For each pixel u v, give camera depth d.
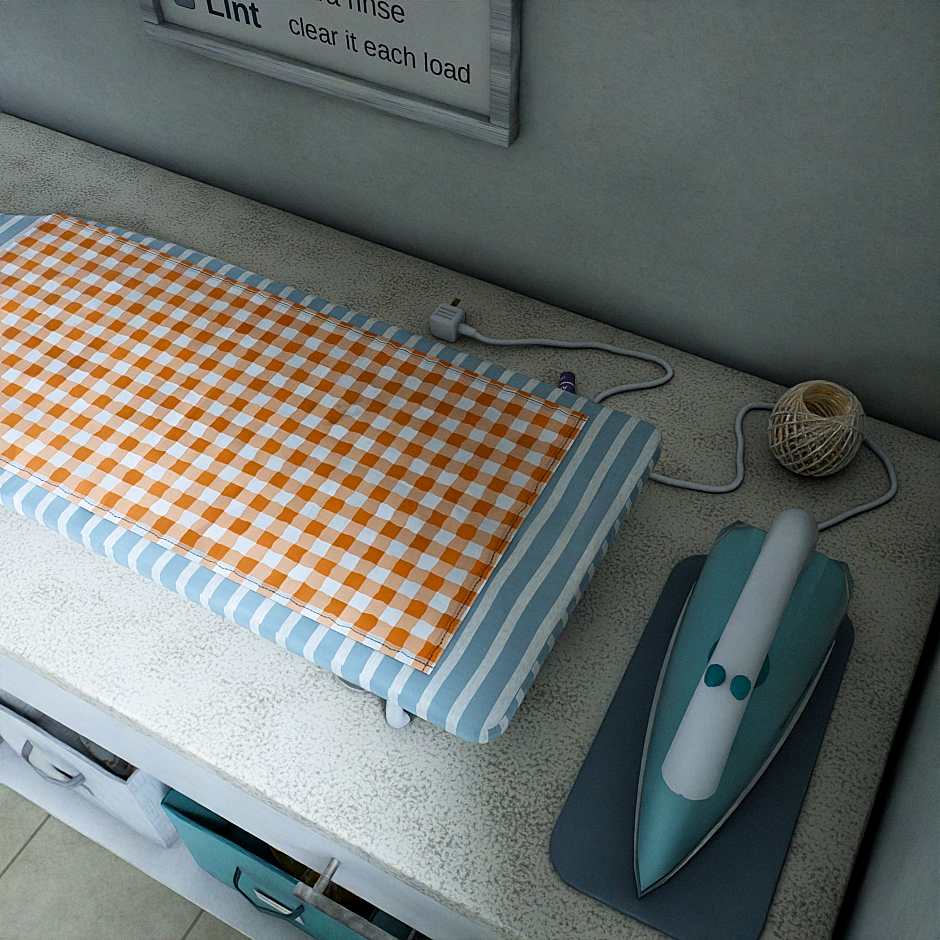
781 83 0.807
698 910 0.693
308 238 1.147
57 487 0.788
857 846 0.725
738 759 0.700
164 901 1.583
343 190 1.130
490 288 1.092
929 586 0.856
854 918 0.695
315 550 0.749
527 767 0.763
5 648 0.836
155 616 0.848
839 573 0.775
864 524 0.896
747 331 0.993
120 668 0.818
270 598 0.724
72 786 1.443
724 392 0.994
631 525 0.898
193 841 1.387
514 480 0.787
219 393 0.847
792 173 0.855
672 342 1.050
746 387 0.998
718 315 0.997
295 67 1.013
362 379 0.855
